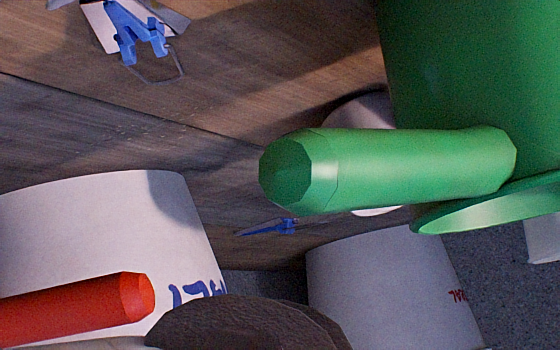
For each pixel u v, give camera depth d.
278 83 0.656
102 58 0.543
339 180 0.367
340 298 1.419
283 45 0.587
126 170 0.784
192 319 0.109
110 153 0.727
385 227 1.415
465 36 0.480
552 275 1.684
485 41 0.475
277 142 0.368
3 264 0.759
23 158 0.690
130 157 0.750
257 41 0.570
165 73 0.588
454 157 0.426
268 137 0.786
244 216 1.089
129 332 0.740
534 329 1.687
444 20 0.486
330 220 1.247
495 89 0.471
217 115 0.696
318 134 0.370
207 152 0.786
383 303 1.396
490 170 0.449
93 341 0.107
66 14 0.477
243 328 0.108
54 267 0.749
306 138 0.366
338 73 0.664
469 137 0.445
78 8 0.473
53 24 0.485
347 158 0.370
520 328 1.694
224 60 0.589
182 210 0.808
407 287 1.403
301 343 0.109
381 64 0.665
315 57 0.621
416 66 0.497
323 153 0.364
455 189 0.434
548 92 0.465
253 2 0.513
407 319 1.389
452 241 1.740
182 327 0.108
